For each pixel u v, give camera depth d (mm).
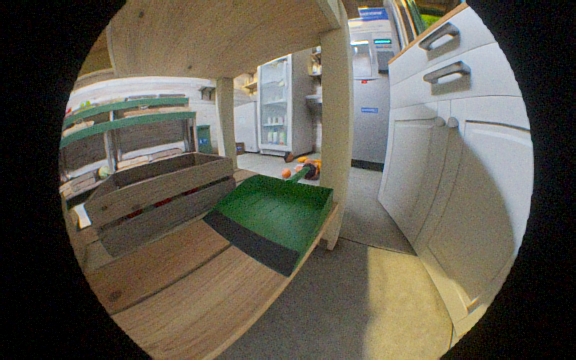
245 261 169
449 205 217
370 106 1054
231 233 221
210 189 287
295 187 365
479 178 125
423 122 332
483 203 106
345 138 292
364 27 816
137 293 52
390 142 574
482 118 103
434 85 239
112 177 178
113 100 502
